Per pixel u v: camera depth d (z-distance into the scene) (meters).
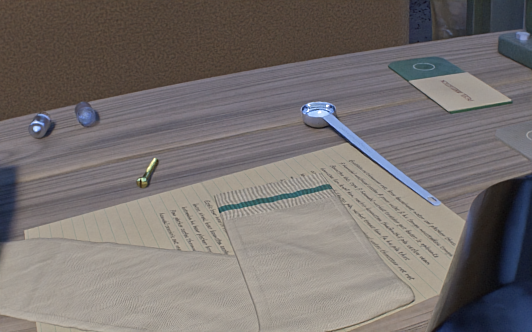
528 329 0.140
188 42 0.761
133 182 0.410
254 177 0.402
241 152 0.437
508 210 0.188
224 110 0.508
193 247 0.337
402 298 0.276
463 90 0.500
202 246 0.337
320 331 0.263
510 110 0.465
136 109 0.528
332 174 0.397
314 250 0.319
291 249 0.322
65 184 0.416
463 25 2.437
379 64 0.581
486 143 0.419
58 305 0.295
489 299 0.153
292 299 0.285
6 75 0.707
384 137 0.439
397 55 0.602
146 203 0.384
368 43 0.833
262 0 0.763
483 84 0.509
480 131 0.436
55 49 0.712
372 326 0.270
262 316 0.275
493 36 0.644
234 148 0.443
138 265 0.322
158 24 0.738
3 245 0.344
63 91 0.740
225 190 0.390
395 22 0.830
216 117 0.496
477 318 0.152
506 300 0.150
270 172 0.406
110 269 0.320
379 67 0.573
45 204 0.393
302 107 0.465
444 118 0.461
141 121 0.503
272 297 0.287
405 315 0.274
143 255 0.330
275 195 0.375
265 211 0.360
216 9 0.750
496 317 0.148
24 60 0.707
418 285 0.292
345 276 0.297
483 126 0.443
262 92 0.537
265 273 0.304
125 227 0.360
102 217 0.373
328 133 0.453
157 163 0.432
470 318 0.153
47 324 0.286
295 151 0.431
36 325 0.285
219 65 0.786
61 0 0.684
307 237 0.333
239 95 0.536
